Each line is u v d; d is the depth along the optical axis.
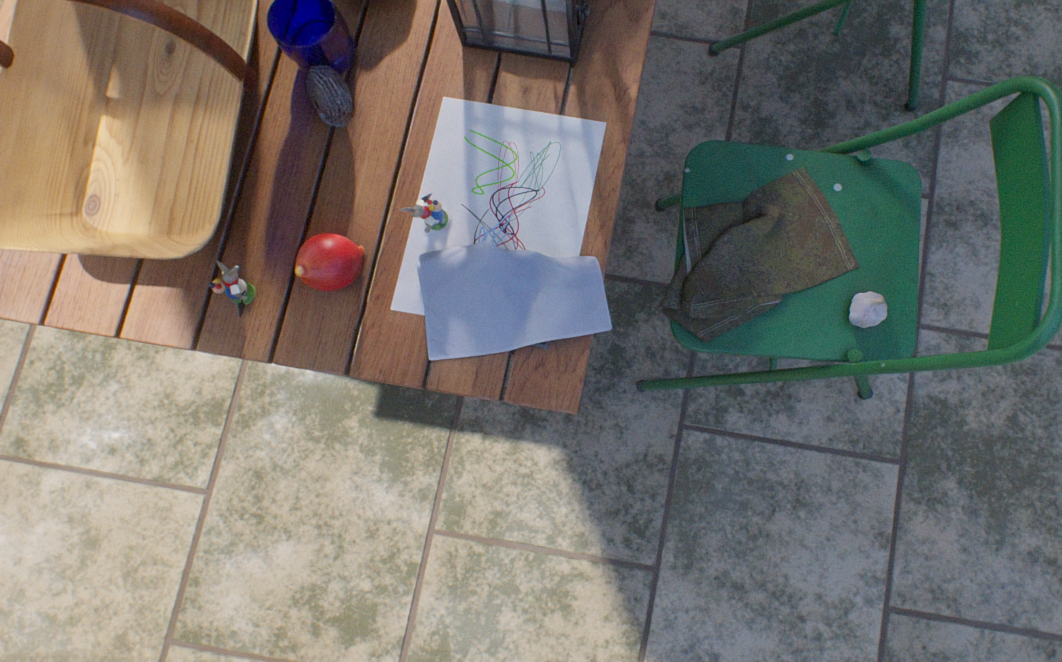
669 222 1.817
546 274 1.018
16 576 1.664
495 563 1.669
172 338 1.021
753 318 1.309
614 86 1.090
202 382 1.745
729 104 1.874
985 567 1.665
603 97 1.086
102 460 1.711
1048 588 1.656
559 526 1.683
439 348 1.016
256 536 1.680
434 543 1.677
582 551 1.673
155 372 1.749
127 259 1.042
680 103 1.875
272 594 1.656
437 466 1.708
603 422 1.726
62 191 1.035
